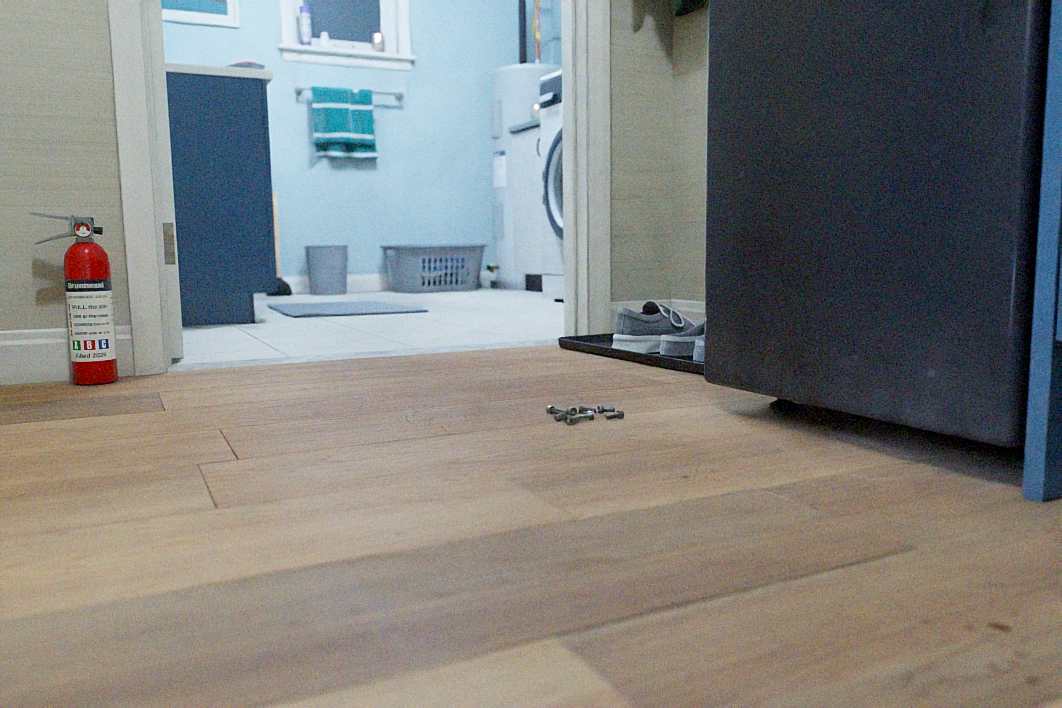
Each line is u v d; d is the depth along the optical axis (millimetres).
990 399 830
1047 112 750
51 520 768
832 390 1013
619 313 1856
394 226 4961
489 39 5102
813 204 1020
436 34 4954
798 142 1035
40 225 1585
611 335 2125
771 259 1091
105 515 780
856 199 961
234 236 2815
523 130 4535
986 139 815
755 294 1122
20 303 1584
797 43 1026
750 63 1102
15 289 1578
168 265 1811
